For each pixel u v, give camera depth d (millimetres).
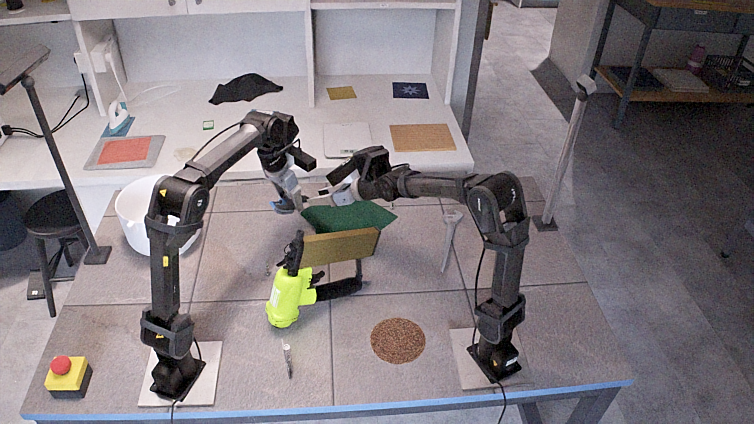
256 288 1262
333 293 1200
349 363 1108
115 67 2051
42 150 1767
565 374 1097
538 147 3244
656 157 3213
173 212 958
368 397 1046
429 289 1278
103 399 1011
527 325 1199
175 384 1004
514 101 3708
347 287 1222
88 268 1288
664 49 3696
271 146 1107
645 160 3180
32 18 1680
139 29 2036
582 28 3734
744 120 3676
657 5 2877
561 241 1425
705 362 2027
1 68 2055
